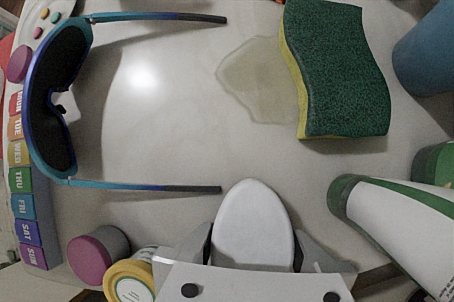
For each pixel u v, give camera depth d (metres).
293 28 0.129
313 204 0.150
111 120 0.163
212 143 0.157
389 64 0.150
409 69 0.128
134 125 0.161
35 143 0.113
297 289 0.065
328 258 0.099
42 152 0.121
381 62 0.150
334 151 0.151
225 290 0.064
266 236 0.118
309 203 0.150
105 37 0.167
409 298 0.153
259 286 0.066
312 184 0.151
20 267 0.771
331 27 0.128
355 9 0.127
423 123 0.145
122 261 0.115
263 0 0.159
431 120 0.145
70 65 0.154
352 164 0.149
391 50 0.150
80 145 0.164
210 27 0.161
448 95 0.144
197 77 0.159
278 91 0.154
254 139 0.155
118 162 0.161
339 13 0.127
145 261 0.125
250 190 0.127
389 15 0.151
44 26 0.171
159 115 0.160
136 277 0.112
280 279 0.070
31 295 0.524
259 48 0.157
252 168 0.154
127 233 0.158
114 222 0.160
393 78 0.149
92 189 0.162
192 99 0.159
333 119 0.125
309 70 0.127
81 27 0.137
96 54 0.167
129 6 0.167
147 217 0.158
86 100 0.166
